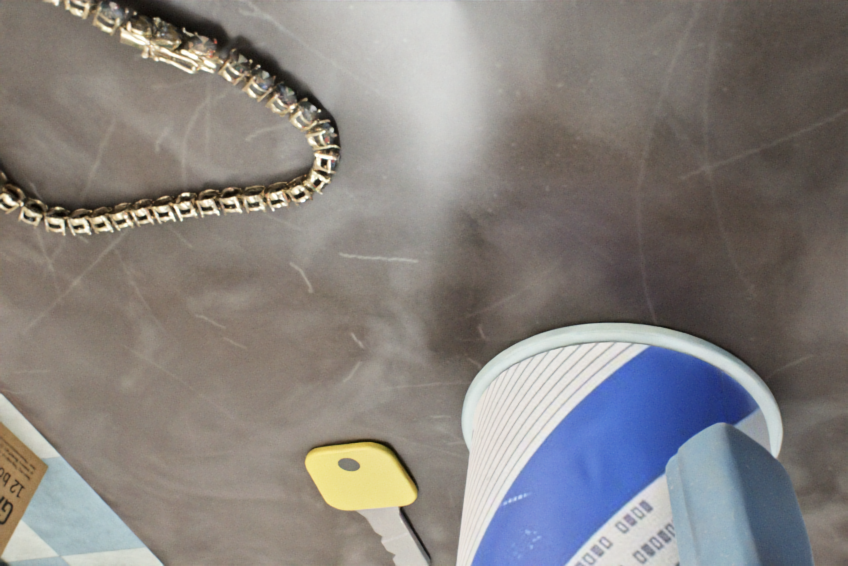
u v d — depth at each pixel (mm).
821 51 142
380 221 175
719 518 138
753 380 186
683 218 165
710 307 178
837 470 203
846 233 163
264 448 227
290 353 203
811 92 146
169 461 236
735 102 149
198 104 163
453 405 207
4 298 204
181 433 228
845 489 207
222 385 213
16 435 1781
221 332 202
